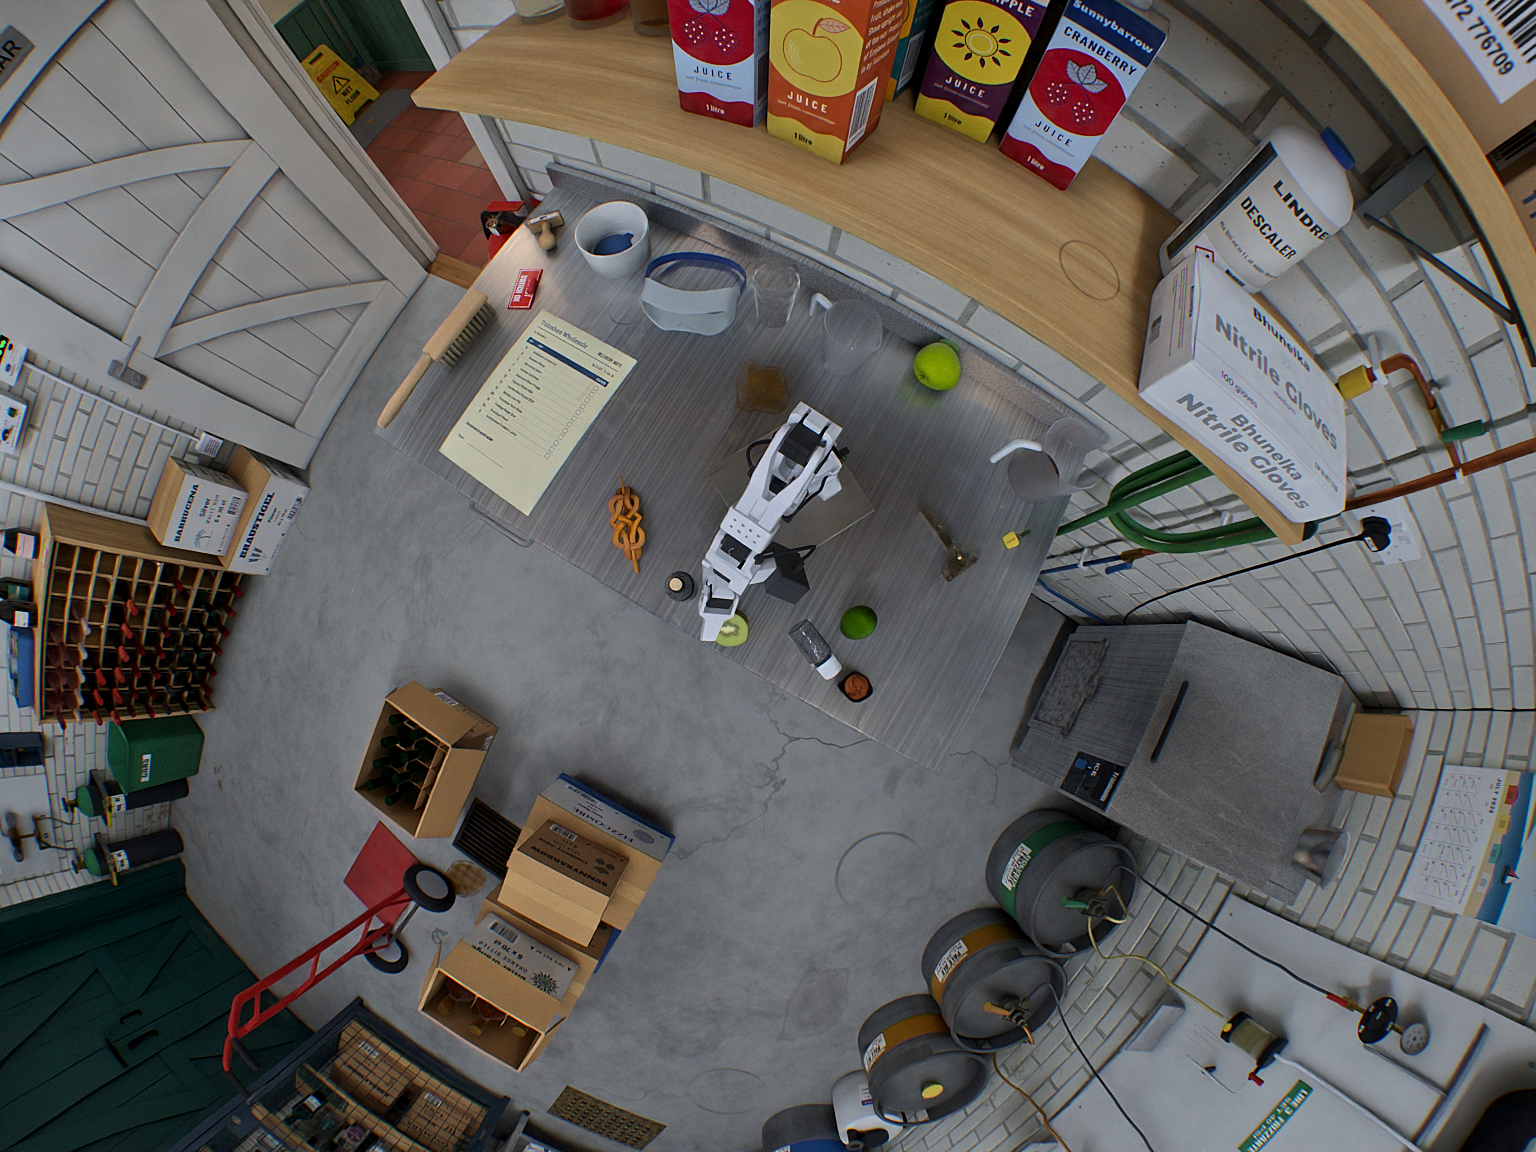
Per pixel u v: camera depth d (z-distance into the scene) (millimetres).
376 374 1789
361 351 1729
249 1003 1252
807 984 1515
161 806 1499
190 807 1572
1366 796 580
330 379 1651
